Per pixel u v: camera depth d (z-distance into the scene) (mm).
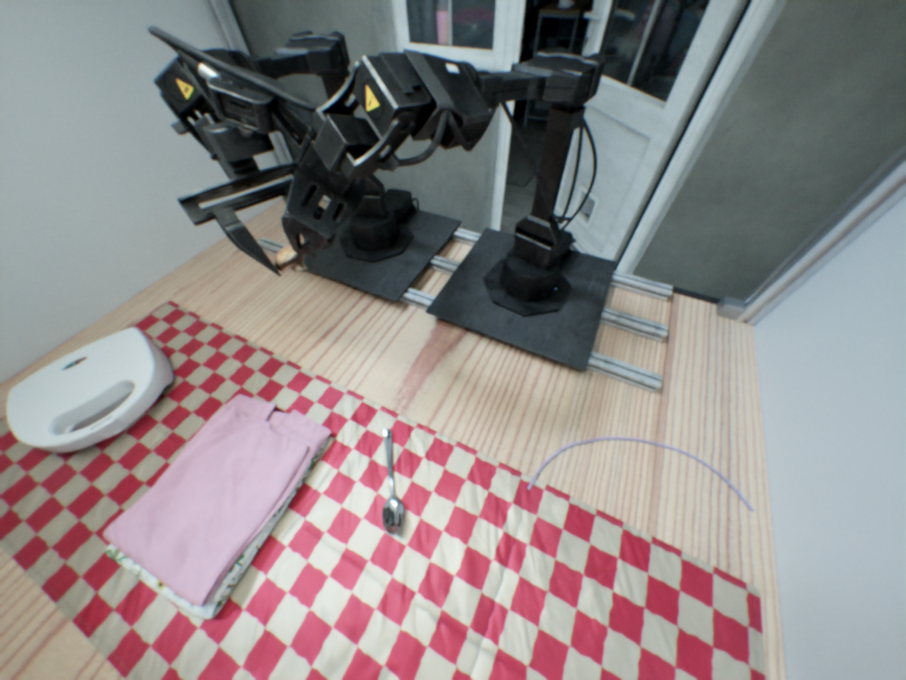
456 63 296
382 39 1436
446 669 417
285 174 420
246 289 867
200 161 889
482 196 1746
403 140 284
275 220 1069
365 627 443
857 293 513
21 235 654
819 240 583
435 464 575
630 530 507
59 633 447
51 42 607
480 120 301
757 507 523
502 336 704
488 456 582
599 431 606
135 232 815
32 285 691
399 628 442
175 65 322
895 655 318
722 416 619
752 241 1335
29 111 612
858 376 461
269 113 267
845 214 545
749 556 484
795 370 579
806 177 1122
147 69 735
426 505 535
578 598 457
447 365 704
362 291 852
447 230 952
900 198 499
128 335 683
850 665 349
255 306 827
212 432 567
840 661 359
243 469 538
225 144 288
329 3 1395
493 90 325
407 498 542
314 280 883
